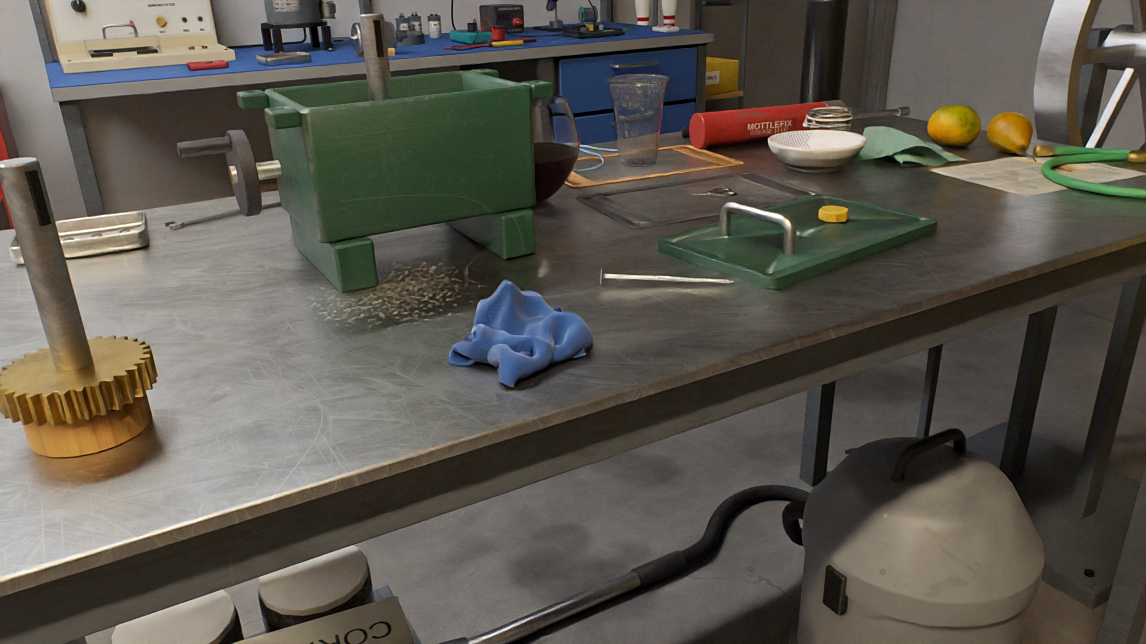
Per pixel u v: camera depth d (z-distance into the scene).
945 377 2.538
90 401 0.580
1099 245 0.943
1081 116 1.651
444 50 2.642
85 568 0.498
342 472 0.566
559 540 1.883
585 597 1.663
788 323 0.771
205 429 0.623
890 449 1.333
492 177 0.917
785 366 0.775
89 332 0.793
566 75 2.773
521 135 0.918
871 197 1.144
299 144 0.831
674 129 3.055
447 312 0.815
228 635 1.182
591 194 1.187
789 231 0.893
